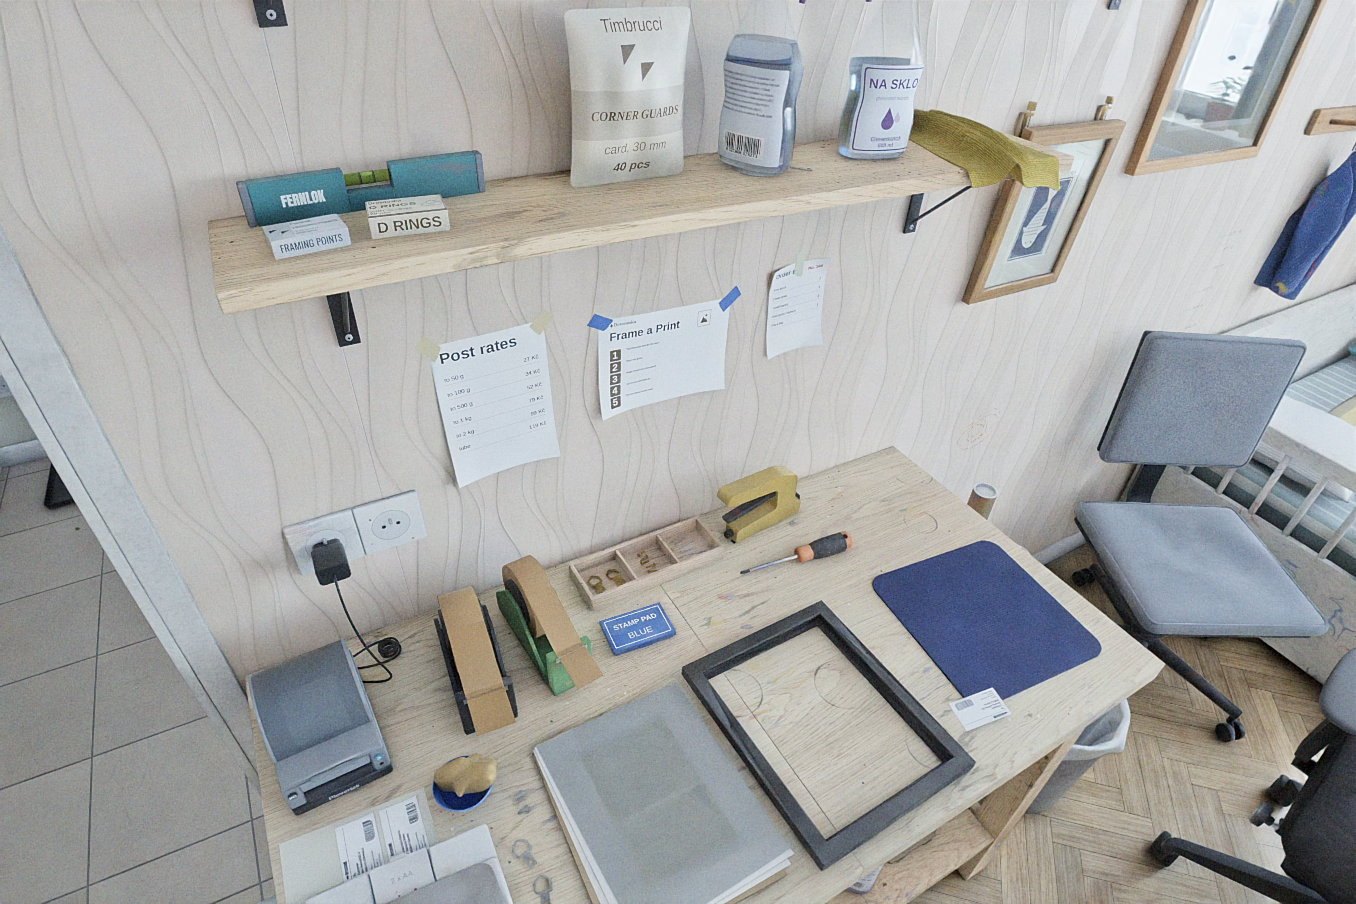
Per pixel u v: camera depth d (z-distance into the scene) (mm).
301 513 912
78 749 1676
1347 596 1807
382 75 689
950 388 1484
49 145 591
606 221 707
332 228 630
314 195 680
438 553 1060
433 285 833
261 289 577
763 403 1227
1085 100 1202
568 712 981
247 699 1020
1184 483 2121
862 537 1271
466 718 921
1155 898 1511
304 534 920
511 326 913
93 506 765
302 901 777
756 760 915
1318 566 1852
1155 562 1725
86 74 578
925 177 871
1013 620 1130
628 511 1212
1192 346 1659
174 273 694
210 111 637
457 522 1046
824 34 897
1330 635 1866
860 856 844
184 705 1787
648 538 1216
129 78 594
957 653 1077
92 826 1537
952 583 1188
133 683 1827
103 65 580
